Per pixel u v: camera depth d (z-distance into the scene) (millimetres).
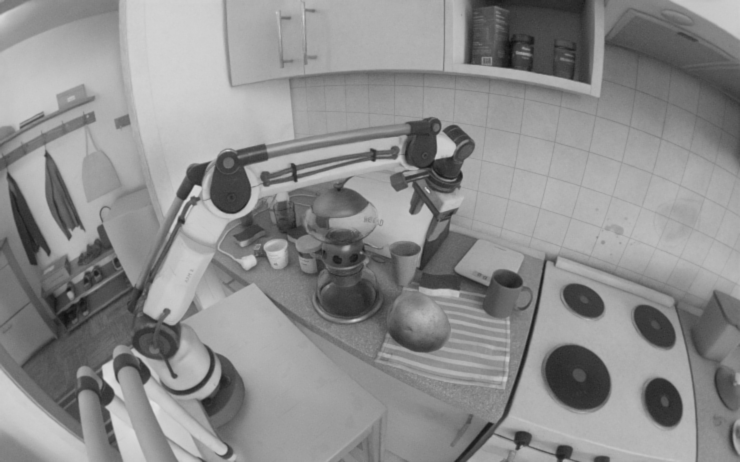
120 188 1944
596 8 264
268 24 648
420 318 538
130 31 501
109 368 455
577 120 617
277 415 436
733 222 366
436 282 743
